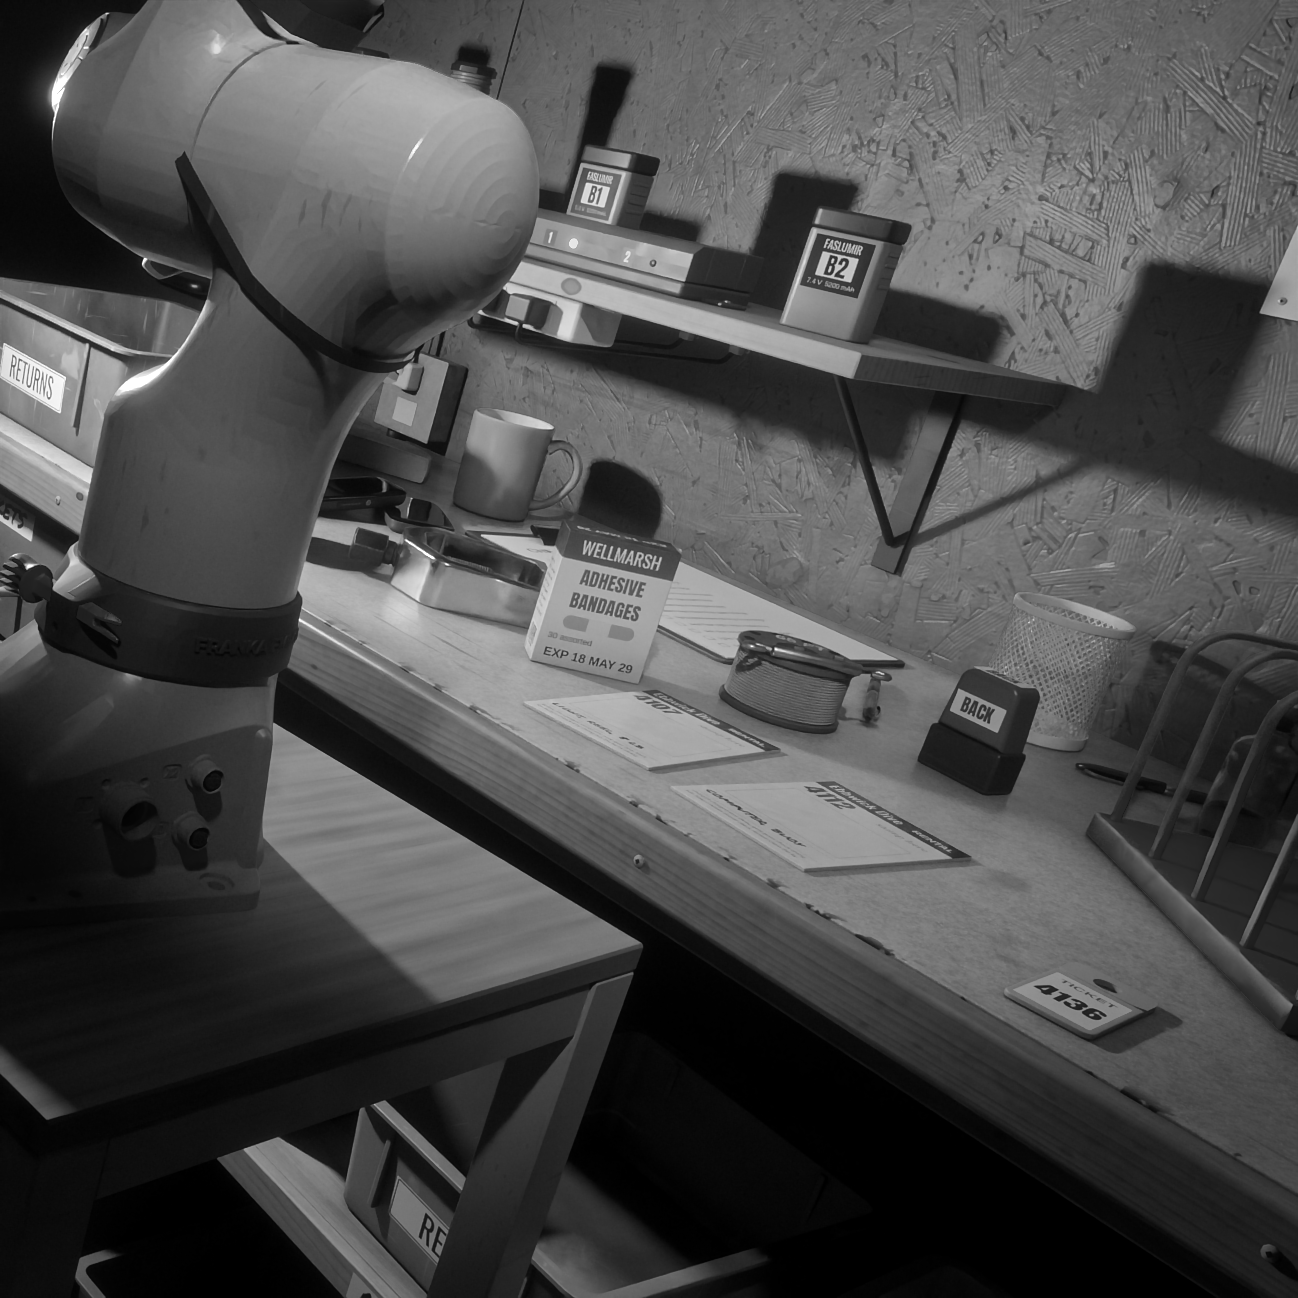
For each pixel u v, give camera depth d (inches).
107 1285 59.88
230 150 26.70
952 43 53.51
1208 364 47.38
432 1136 48.78
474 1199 34.65
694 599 55.47
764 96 59.34
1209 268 47.31
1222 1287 27.39
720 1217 49.48
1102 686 46.77
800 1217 47.24
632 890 35.36
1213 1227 25.93
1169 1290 48.27
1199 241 47.51
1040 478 51.41
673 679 46.18
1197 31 47.45
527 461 61.41
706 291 52.64
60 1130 23.34
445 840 35.54
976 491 53.12
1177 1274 48.08
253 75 26.96
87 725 28.89
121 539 29.45
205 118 27.19
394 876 33.25
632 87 64.23
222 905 30.17
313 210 25.60
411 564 48.83
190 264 29.18
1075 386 50.48
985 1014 29.38
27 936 27.95
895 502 55.19
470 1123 49.51
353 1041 27.26
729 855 34.25
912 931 32.36
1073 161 50.40
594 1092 52.26
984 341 52.81
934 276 54.16
